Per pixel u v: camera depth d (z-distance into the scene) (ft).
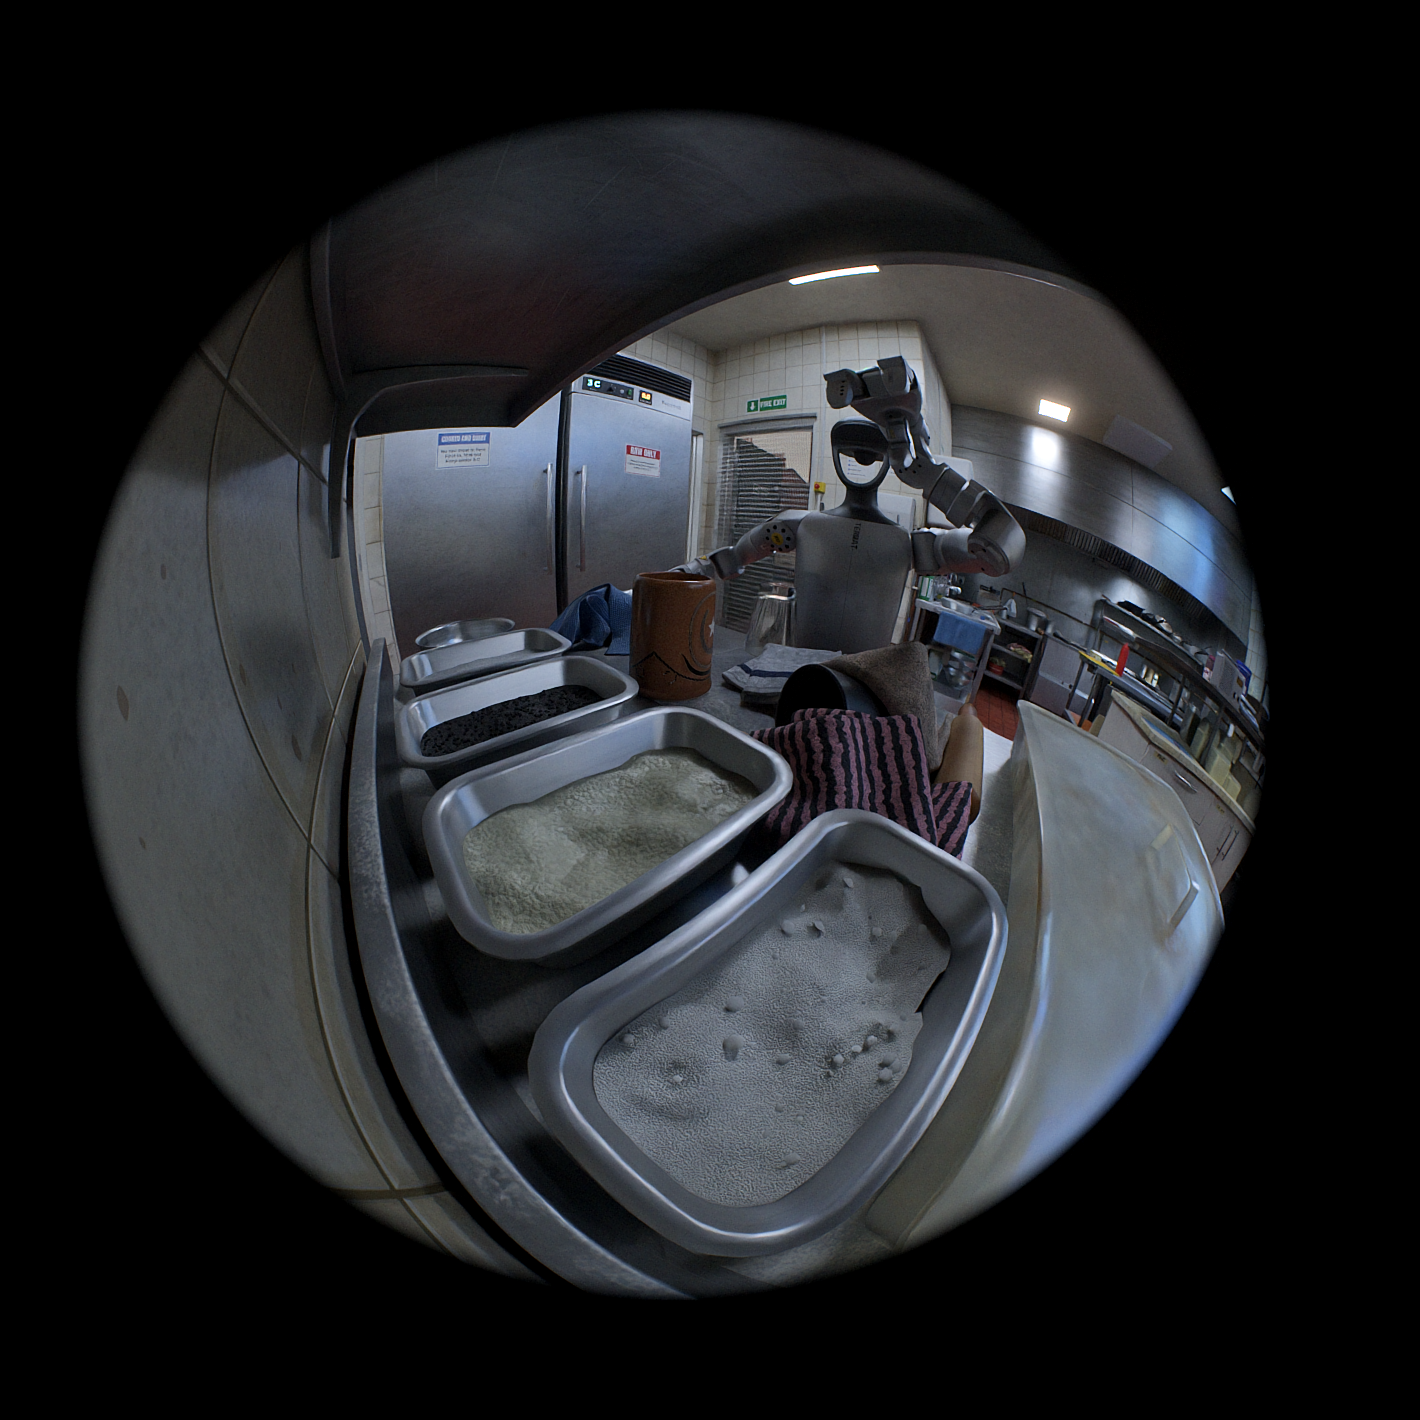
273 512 0.280
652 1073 0.222
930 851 0.397
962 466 4.408
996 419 4.982
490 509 3.571
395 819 0.529
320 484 0.539
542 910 0.387
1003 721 7.612
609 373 3.614
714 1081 0.209
